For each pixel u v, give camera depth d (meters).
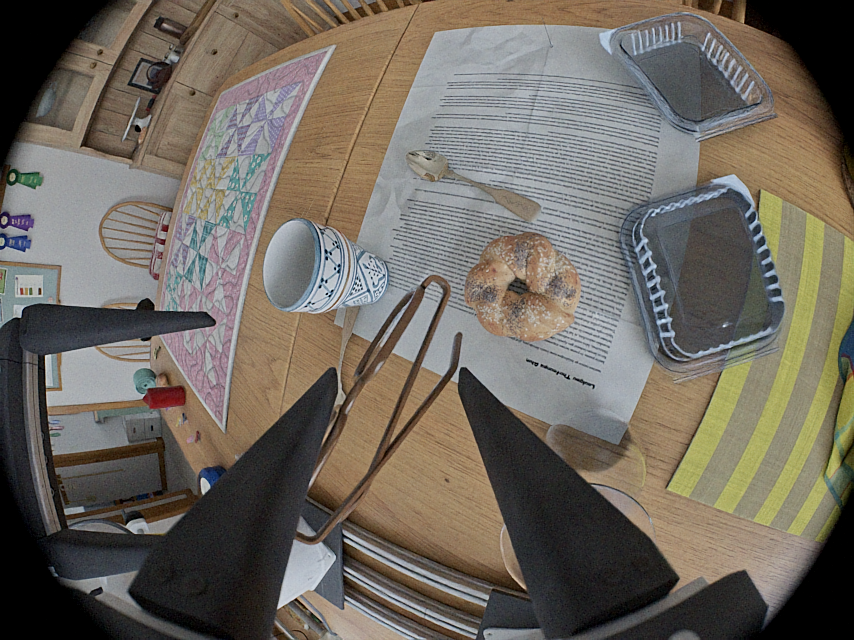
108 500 2.248
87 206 1.068
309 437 0.094
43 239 0.872
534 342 0.259
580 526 0.053
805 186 0.133
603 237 0.232
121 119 1.022
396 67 0.341
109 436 2.413
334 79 0.399
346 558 0.350
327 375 0.134
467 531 0.280
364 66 0.370
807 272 0.138
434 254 0.306
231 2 0.925
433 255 0.307
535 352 0.258
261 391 0.444
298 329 0.401
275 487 0.065
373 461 0.129
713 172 0.182
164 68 0.909
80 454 1.903
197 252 0.586
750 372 0.168
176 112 1.050
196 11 1.007
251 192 0.476
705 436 0.183
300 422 0.094
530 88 0.259
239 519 0.051
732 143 0.169
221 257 0.518
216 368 0.516
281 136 0.445
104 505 2.336
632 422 0.217
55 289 1.011
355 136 0.368
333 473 0.367
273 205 0.445
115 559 0.069
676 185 0.200
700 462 0.183
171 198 1.529
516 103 0.266
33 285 0.870
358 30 0.386
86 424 2.303
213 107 0.667
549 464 0.075
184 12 0.952
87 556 0.062
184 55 0.912
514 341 0.267
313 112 0.415
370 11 0.551
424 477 0.305
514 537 0.069
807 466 0.126
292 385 0.405
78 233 1.069
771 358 0.158
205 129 0.659
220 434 0.524
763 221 0.160
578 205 0.242
